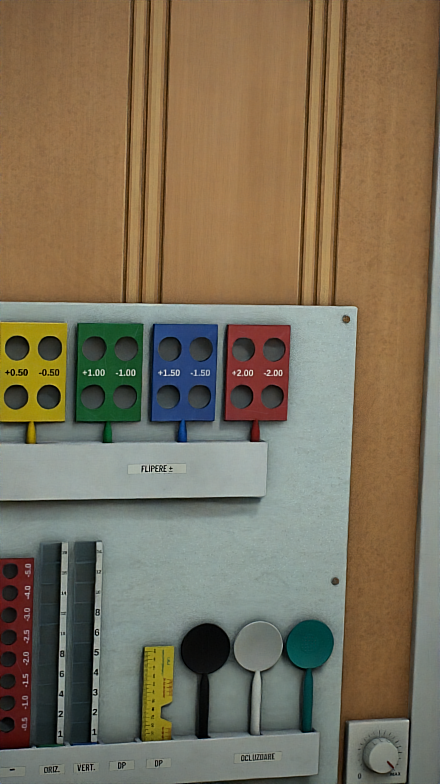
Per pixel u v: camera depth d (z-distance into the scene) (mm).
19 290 2229
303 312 2320
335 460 2355
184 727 2339
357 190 2336
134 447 2256
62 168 2227
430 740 2438
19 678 2258
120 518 2283
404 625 2424
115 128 2240
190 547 2313
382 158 2341
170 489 2275
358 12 2309
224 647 2332
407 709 2439
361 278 2351
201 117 2268
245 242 2302
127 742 2319
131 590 2298
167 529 2302
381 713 2429
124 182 2251
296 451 2338
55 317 2231
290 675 2371
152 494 2269
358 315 2356
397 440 2391
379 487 2391
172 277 2281
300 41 2293
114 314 2251
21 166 2213
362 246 2347
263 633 2347
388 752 2402
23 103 2205
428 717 2433
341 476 2359
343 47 2313
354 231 2341
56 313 2231
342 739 2417
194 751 2321
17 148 2209
